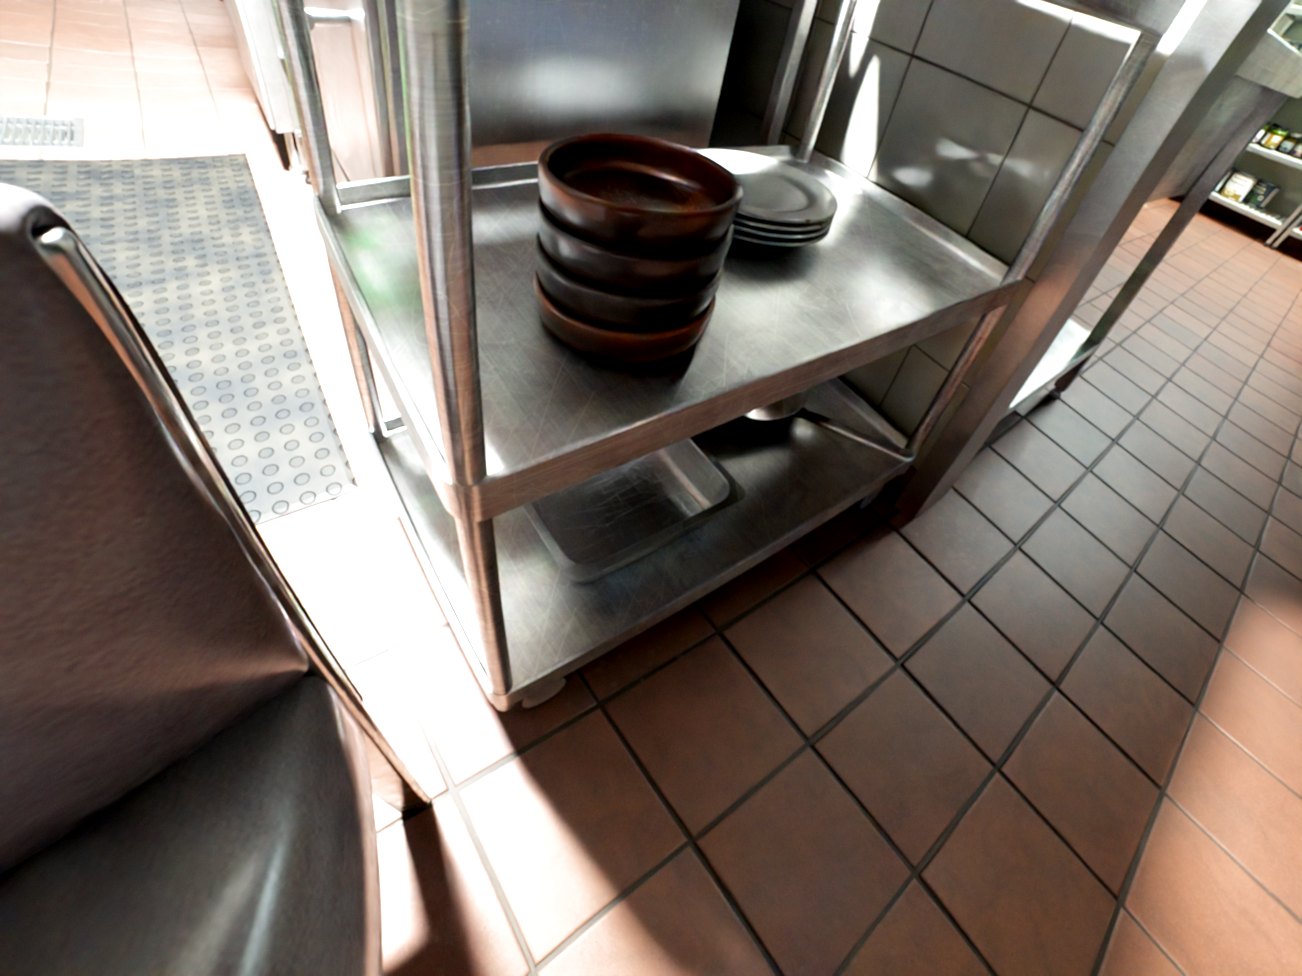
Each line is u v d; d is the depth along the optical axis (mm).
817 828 676
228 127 1752
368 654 716
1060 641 956
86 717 192
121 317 163
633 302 433
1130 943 641
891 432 1024
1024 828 714
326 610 744
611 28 724
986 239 821
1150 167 642
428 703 692
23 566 157
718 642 846
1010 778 763
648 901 587
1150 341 2000
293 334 1109
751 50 1044
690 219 400
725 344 532
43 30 2026
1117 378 1720
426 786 622
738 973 555
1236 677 966
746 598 910
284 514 829
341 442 952
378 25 564
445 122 201
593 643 632
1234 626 1058
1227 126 969
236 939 225
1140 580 1102
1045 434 1409
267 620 257
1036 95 701
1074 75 659
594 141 481
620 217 388
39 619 166
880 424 1038
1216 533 1263
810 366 511
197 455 204
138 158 1498
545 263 443
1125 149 641
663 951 556
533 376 450
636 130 855
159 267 1169
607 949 548
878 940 598
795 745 752
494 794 634
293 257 1305
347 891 272
